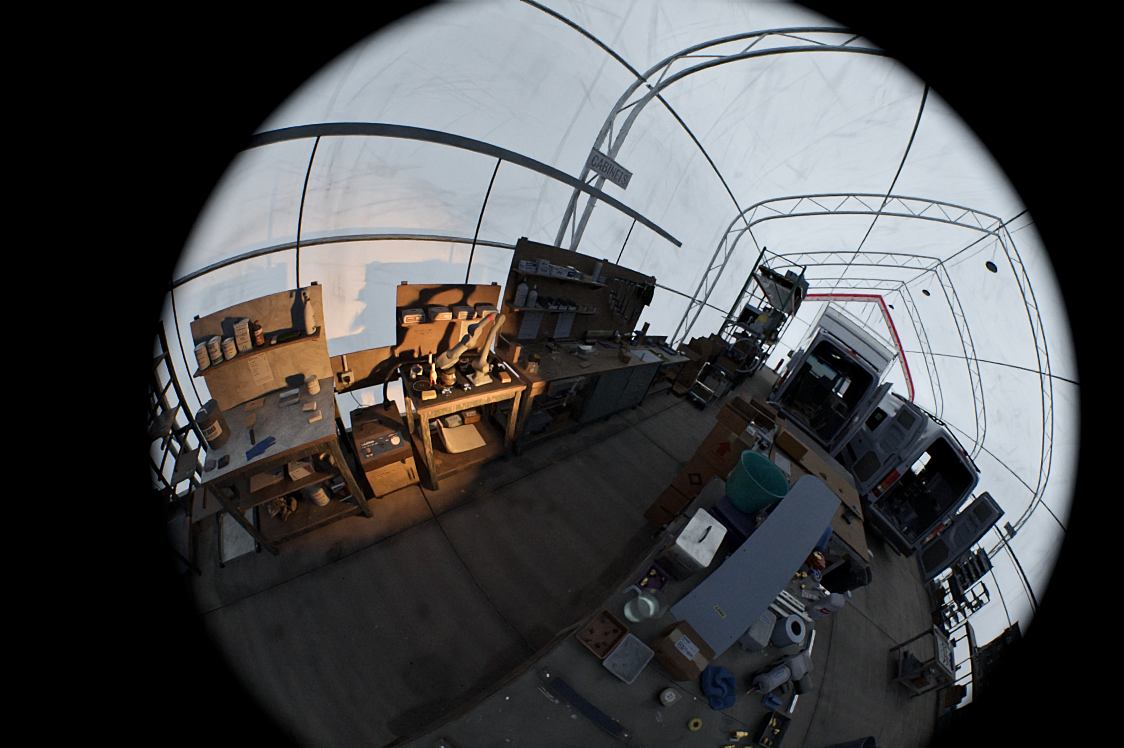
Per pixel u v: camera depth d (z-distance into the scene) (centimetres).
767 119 138.7
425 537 144.0
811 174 224.0
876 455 339.9
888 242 342.8
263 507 67.3
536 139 123.7
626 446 312.9
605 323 301.6
